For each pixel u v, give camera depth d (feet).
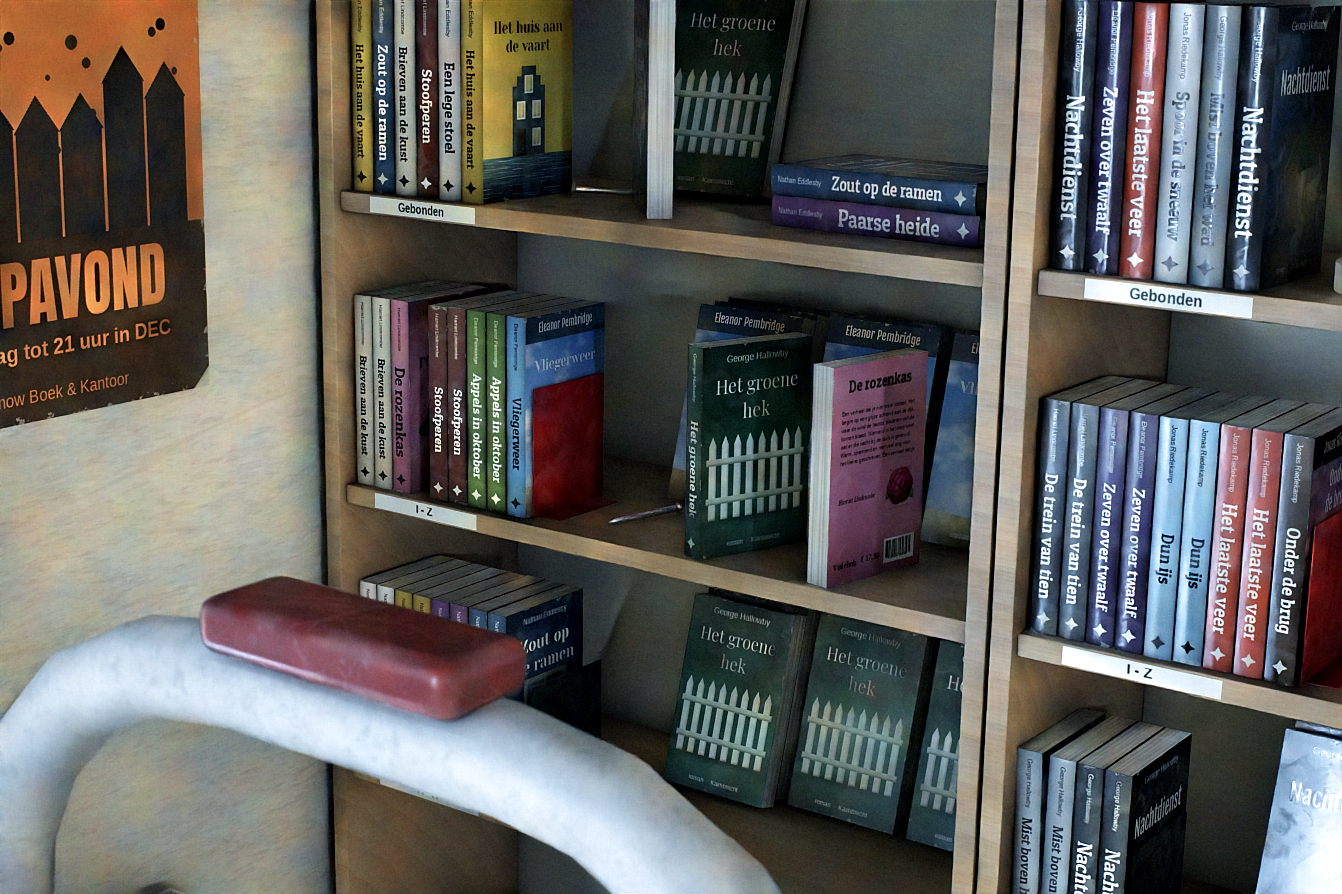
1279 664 5.895
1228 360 6.815
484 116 7.267
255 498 7.749
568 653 7.940
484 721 1.876
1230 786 7.075
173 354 7.327
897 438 6.828
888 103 7.383
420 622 1.964
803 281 7.722
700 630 7.915
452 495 7.653
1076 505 6.182
